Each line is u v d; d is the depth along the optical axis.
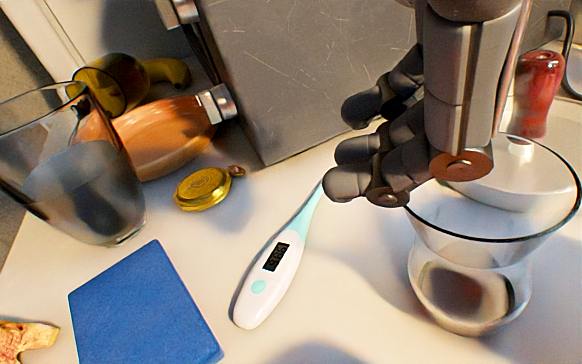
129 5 0.597
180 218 0.281
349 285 0.198
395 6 0.253
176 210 0.291
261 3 0.214
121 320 0.198
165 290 0.208
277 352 0.177
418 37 0.090
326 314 0.188
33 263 0.277
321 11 0.232
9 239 1.293
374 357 0.165
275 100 0.253
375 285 0.195
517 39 0.050
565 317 0.160
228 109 0.269
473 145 0.066
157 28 0.631
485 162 0.068
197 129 0.386
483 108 0.059
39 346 0.205
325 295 0.197
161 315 0.194
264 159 0.276
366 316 0.182
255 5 0.214
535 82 0.202
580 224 0.196
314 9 0.230
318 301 0.195
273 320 0.192
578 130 0.251
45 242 0.296
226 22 0.212
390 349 0.166
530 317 0.164
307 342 0.178
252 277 0.203
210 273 0.228
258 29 0.222
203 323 0.185
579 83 0.306
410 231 0.219
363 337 0.174
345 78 0.267
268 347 0.180
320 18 0.234
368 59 0.266
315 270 0.212
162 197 0.310
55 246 0.288
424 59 0.056
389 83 0.104
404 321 0.175
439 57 0.051
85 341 0.192
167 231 0.272
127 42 0.624
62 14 0.566
